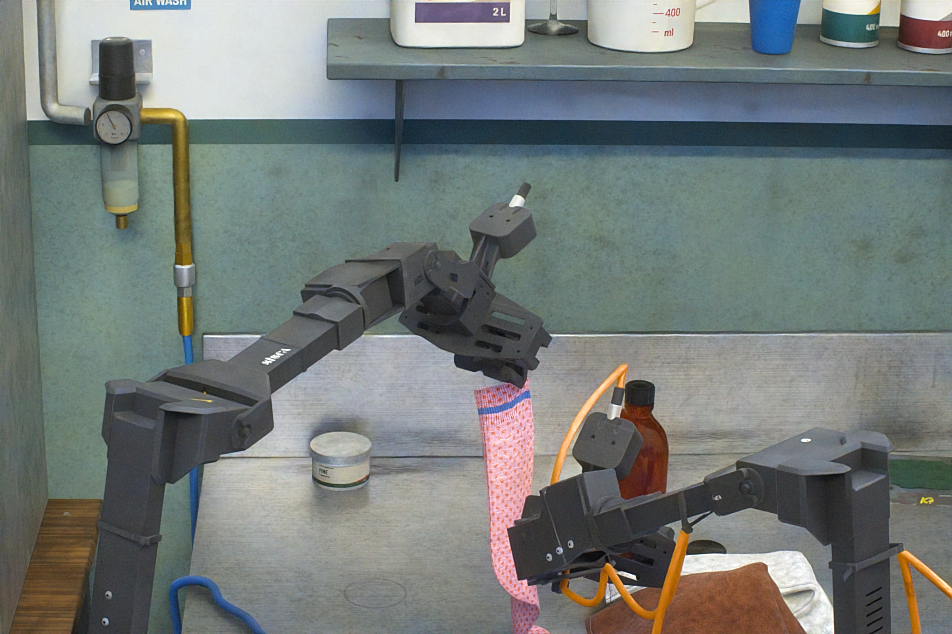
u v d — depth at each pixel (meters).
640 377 2.376
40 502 2.324
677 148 2.295
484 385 2.367
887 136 2.306
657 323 2.370
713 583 1.923
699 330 2.377
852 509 1.310
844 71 2.036
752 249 2.345
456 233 2.314
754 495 1.341
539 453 2.403
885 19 2.255
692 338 2.363
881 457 1.335
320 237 2.305
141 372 2.349
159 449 1.394
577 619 2.026
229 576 2.095
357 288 1.603
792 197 2.325
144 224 2.285
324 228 2.301
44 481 2.360
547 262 2.334
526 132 2.276
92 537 2.301
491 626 2.008
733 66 2.029
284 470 2.350
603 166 2.297
